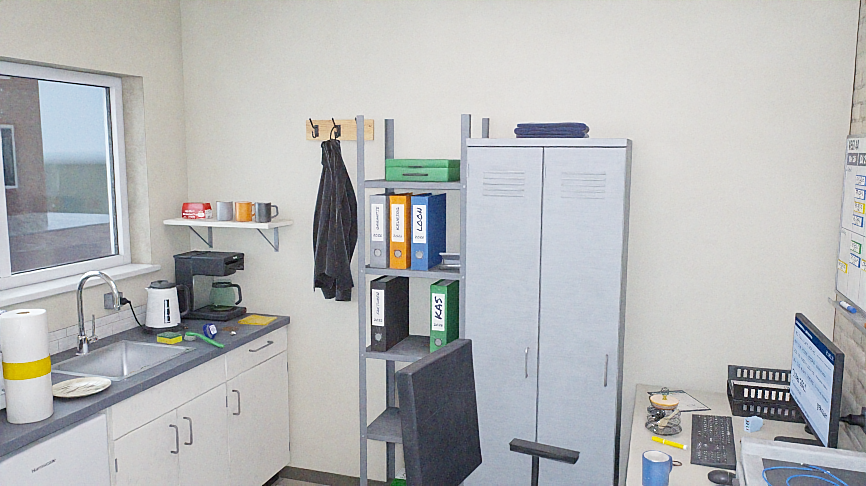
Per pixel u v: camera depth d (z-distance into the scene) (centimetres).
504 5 304.9
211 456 299.7
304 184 345.8
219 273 339.3
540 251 262.2
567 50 299.0
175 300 322.7
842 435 248.0
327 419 358.4
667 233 295.5
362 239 300.2
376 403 348.5
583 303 259.1
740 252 287.6
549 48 301.2
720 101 282.9
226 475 311.1
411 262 297.2
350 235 339.4
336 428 357.4
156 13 338.8
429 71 319.0
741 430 252.0
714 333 294.6
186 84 359.8
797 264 281.5
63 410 225.7
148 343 303.4
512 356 270.2
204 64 355.0
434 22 315.4
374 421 325.3
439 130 320.9
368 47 326.6
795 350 249.5
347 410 354.1
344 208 330.3
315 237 332.0
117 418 245.6
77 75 310.2
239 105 351.7
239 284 364.8
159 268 344.5
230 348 306.2
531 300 265.1
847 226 261.3
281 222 339.2
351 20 327.6
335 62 332.7
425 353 304.8
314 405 359.7
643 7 287.5
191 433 280.2
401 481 324.3
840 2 265.7
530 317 266.0
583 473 267.1
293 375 361.4
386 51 324.2
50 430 215.9
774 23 273.5
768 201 282.0
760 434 248.5
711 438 239.8
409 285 335.1
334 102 335.4
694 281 294.6
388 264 304.1
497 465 277.7
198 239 369.2
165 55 346.2
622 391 309.7
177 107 356.5
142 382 254.1
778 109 276.7
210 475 299.6
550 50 301.2
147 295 341.5
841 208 269.2
